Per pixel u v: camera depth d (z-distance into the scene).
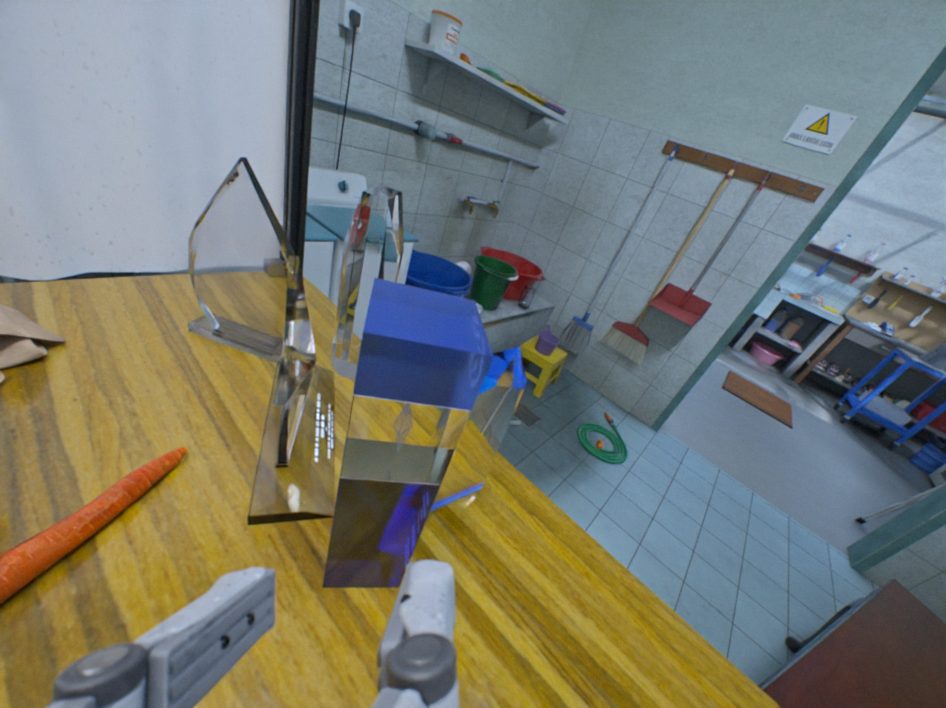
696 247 1.937
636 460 2.003
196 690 0.070
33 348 0.366
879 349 3.606
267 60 0.532
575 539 0.407
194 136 0.523
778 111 1.607
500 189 2.270
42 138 0.423
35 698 0.201
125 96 0.449
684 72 1.789
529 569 0.361
